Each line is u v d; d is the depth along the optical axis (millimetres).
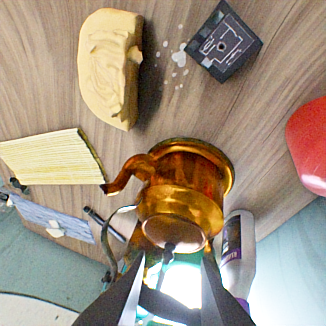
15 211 702
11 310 538
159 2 176
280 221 320
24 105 301
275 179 270
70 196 436
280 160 250
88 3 191
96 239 547
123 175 228
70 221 510
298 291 256
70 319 542
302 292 251
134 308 121
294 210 297
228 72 184
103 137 302
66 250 665
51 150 339
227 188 290
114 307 92
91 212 438
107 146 311
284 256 293
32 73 259
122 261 478
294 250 280
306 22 164
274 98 205
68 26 209
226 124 238
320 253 244
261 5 162
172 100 236
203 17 175
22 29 226
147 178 251
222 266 285
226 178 277
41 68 251
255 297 318
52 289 574
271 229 338
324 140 151
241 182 289
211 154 259
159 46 202
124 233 481
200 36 170
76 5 195
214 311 101
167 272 383
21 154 372
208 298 114
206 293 120
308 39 169
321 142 152
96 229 507
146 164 247
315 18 163
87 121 290
